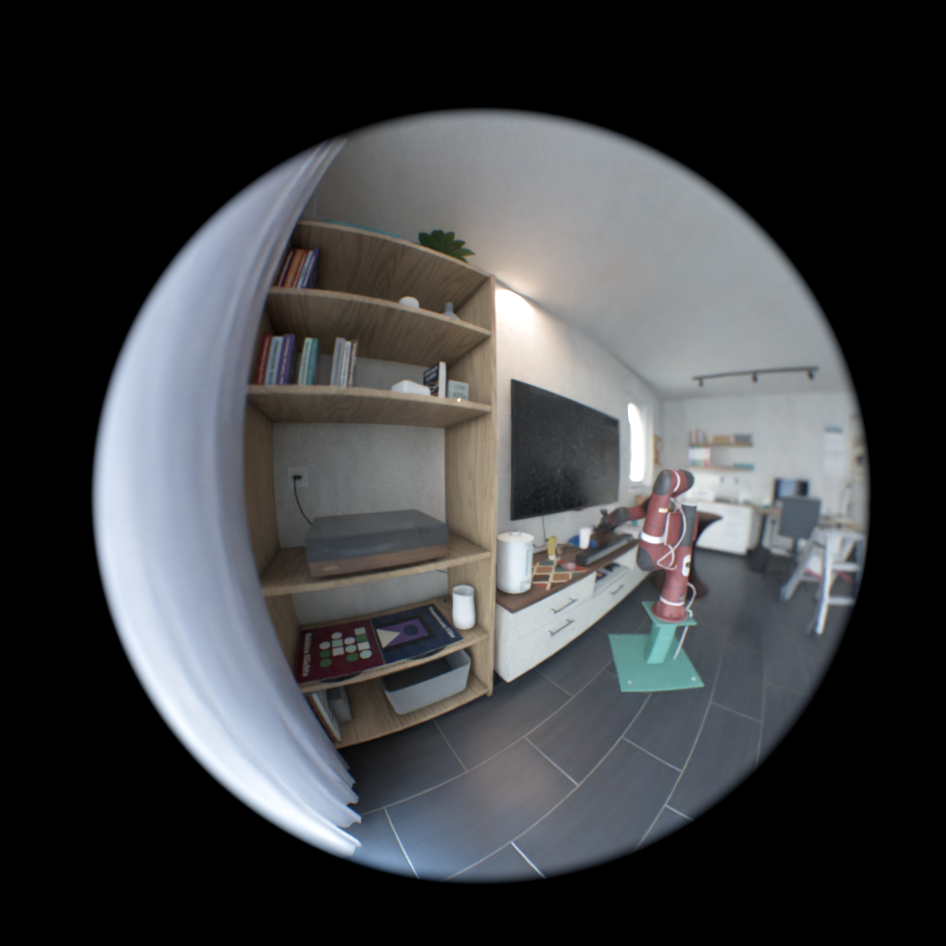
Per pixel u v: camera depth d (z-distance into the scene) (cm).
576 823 29.2
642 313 129.3
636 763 45.6
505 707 84.9
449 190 53.2
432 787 45.5
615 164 30.5
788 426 160.4
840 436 93.7
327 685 52.3
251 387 38.3
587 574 121.3
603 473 190.4
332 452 85.6
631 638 121.7
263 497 59.0
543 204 59.3
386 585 103.2
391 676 94.8
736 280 62.0
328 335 63.0
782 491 169.2
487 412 79.2
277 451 72.7
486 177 46.8
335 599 89.6
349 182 39.5
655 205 43.3
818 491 129.7
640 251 74.2
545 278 113.6
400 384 65.8
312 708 50.2
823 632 50.0
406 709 73.8
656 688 78.7
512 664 95.0
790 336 73.9
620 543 156.9
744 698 50.5
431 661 108.3
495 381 77.4
